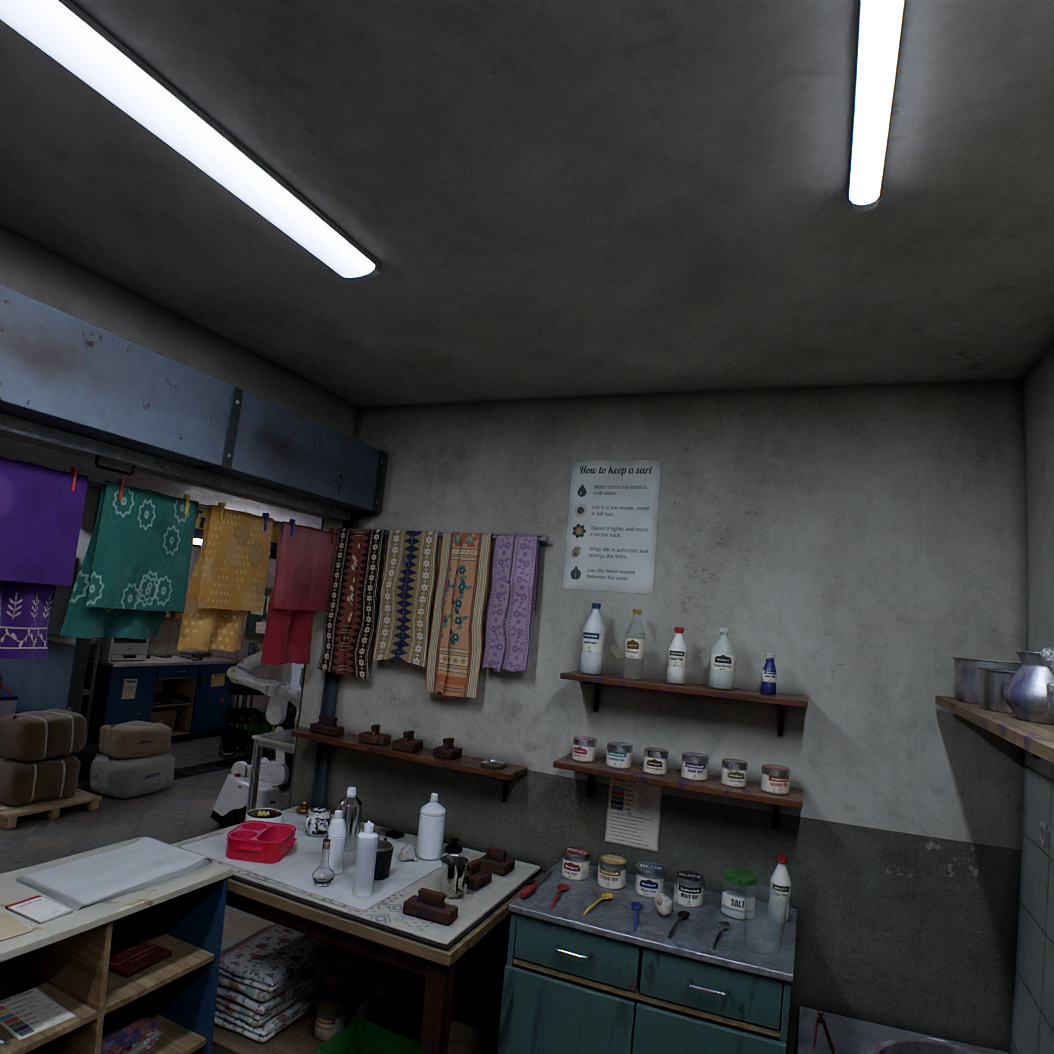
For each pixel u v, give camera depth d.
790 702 2.023
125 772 5.063
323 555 2.857
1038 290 1.548
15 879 1.755
